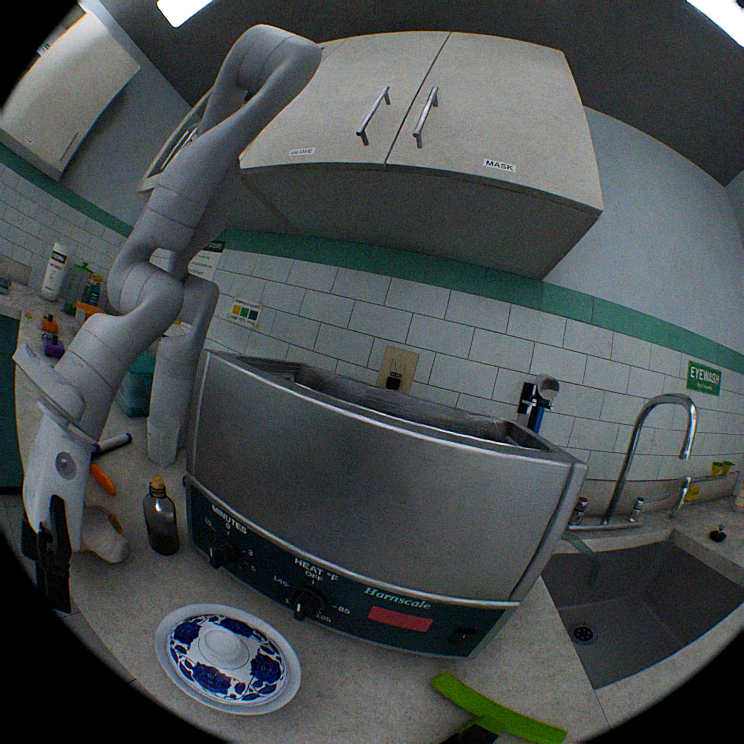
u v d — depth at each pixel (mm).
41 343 214
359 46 499
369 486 150
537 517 130
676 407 472
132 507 146
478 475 143
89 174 545
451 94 388
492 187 354
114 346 138
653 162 633
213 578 132
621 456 483
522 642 117
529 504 133
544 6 360
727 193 534
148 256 206
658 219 591
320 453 159
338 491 152
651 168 629
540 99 364
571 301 588
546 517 129
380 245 683
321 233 691
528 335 588
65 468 51
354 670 80
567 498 129
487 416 308
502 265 601
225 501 159
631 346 538
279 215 623
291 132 423
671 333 518
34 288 355
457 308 625
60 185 369
